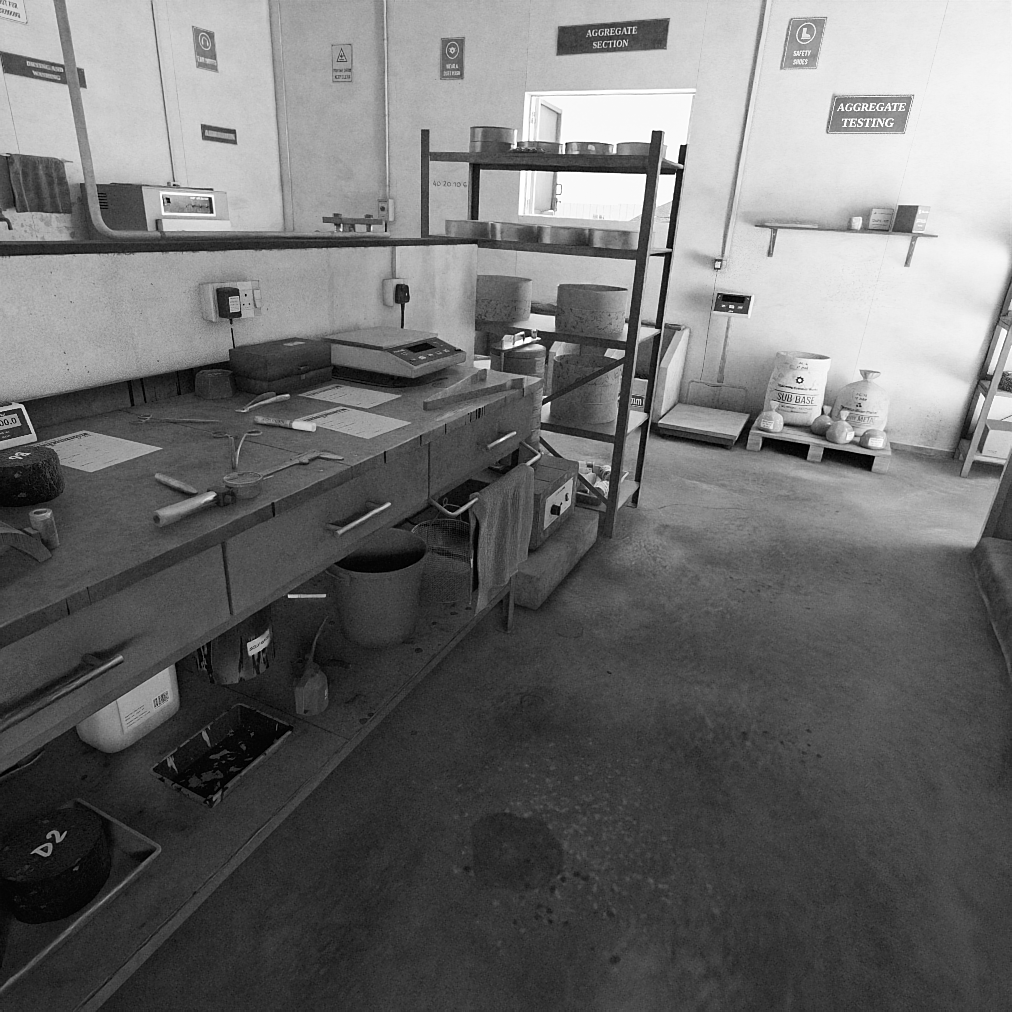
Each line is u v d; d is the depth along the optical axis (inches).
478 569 66.81
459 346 111.92
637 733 73.51
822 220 167.69
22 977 39.71
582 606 96.97
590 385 114.58
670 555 113.34
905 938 53.63
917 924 54.78
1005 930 54.70
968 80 147.38
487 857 58.38
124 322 58.57
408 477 57.25
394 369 70.84
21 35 155.40
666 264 115.79
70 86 52.09
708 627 93.64
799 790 67.24
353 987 48.10
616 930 52.99
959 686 84.28
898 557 117.25
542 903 54.74
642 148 103.87
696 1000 48.52
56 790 52.87
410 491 58.04
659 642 89.67
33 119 161.22
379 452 51.81
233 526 39.73
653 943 52.19
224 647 63.92
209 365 65.85
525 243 107.54
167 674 59.14
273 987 47.82
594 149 103.80
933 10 146.14
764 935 53.25
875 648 91.05
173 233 62.32
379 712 63.19
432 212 212.42
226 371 64.88
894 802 66.46
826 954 52.11
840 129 159.83
